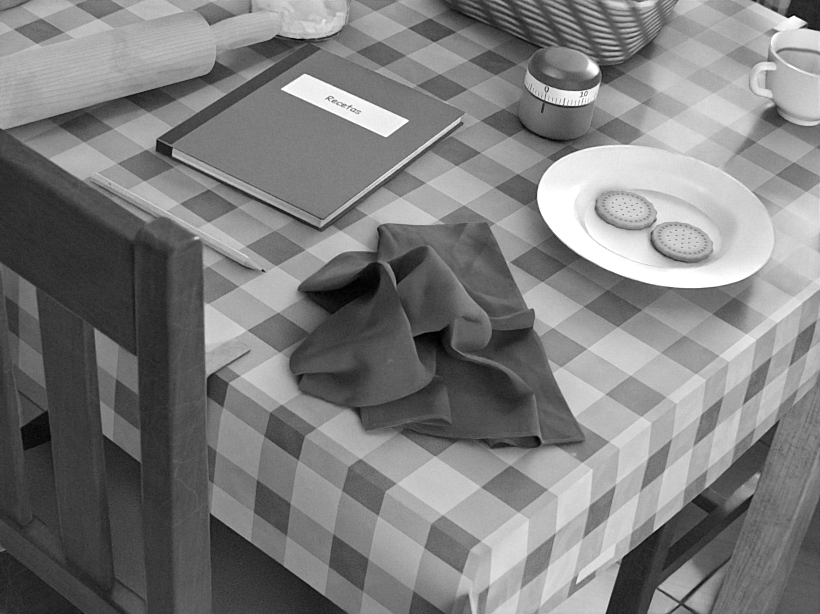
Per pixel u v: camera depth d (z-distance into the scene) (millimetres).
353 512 1213
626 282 1405
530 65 1534
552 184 1462
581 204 1462
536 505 1198
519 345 1317
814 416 1880
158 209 1388
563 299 1377
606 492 1262
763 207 1476
